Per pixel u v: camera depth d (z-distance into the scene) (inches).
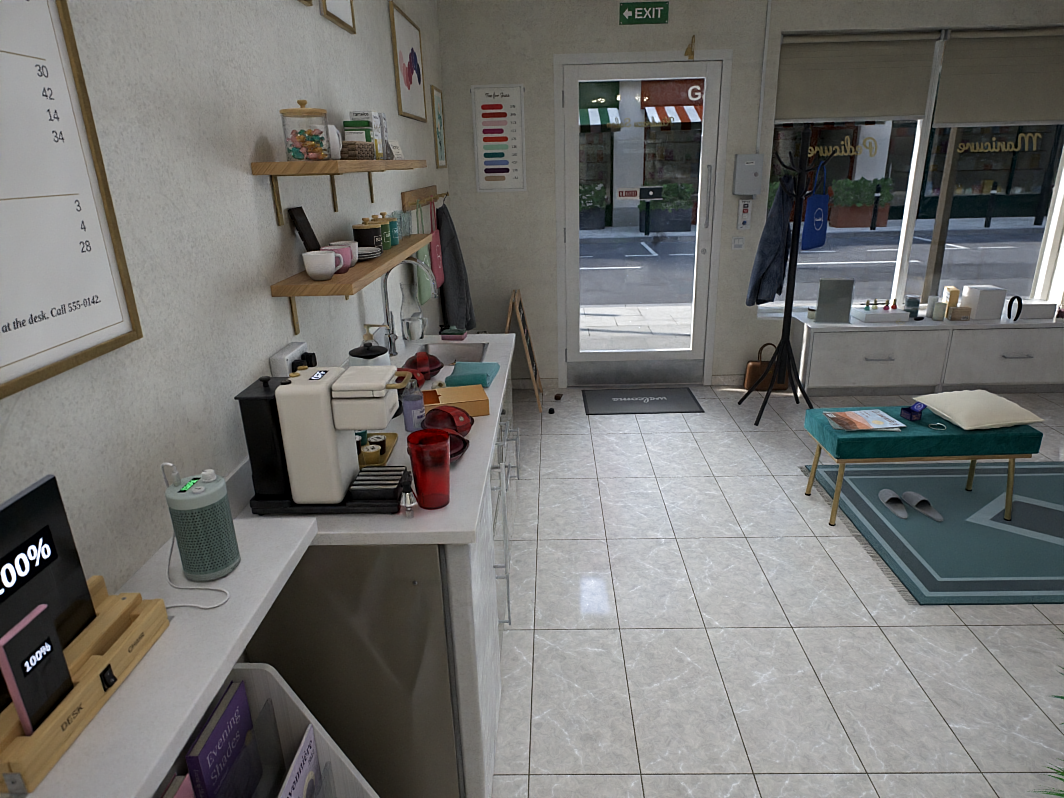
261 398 52.02
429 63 150.60
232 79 56.84
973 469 127.64
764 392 186.46
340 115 85.97
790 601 99.29
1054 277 186.06
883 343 175.07
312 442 52.78
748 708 80.32
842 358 176.61
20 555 30.14
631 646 91.00
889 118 172.97
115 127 41.43
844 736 76.13
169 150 47.26
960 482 132.94
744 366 191.44
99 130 39.96
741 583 103.75
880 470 138.79
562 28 163.42
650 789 70.37
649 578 105.57
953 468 138.84
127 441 42.06
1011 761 72.50
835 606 97.94
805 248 149.32
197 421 50.33
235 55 57.46
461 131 171.65
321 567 53.64
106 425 40.12
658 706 80.96
